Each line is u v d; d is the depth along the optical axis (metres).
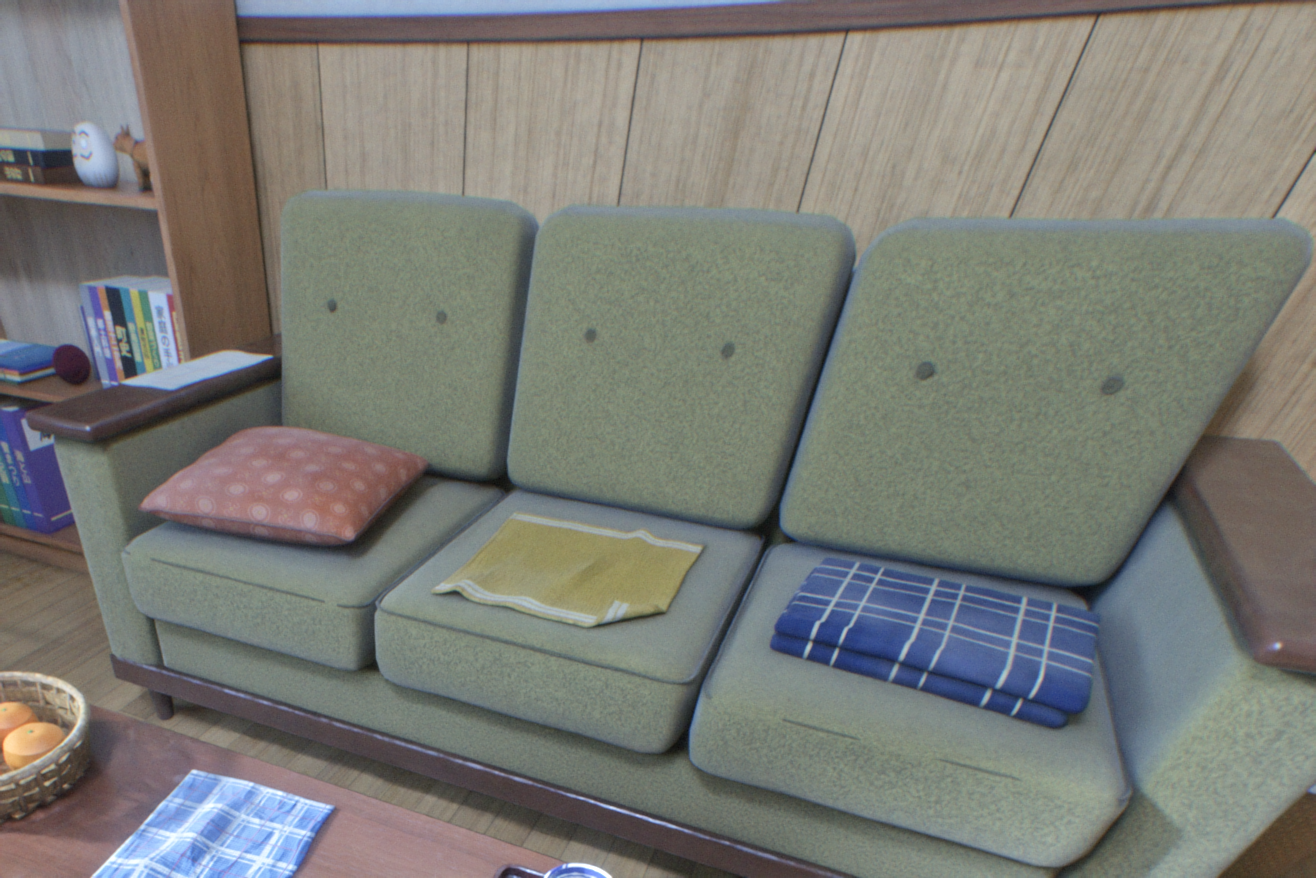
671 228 1.249
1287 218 1.184
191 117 1.547
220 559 1.349
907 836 1.126
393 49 1.505
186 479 1.353
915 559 1.323
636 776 1.271
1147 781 0.952
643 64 1.367
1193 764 0.914
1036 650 1.029
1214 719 0.883
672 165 1.424
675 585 1.253
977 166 1.272
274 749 1.696
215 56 1.557
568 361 1.392
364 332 1.524
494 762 1.385
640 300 1.305
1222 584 0.931
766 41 1.292
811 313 1.222
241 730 1.746
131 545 1.407
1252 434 1.320
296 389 1.630
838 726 1.030
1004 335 1.139
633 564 1.302
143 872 0.775
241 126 1.657
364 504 1.324
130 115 1.760
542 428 1.462
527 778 1.364
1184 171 1.196
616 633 1.149
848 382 1.234
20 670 1.919
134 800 0.867
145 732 0.960
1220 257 1.032
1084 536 1.206
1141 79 1.166
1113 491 1.170
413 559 1.383
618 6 1.342
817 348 1.253
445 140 1.549
